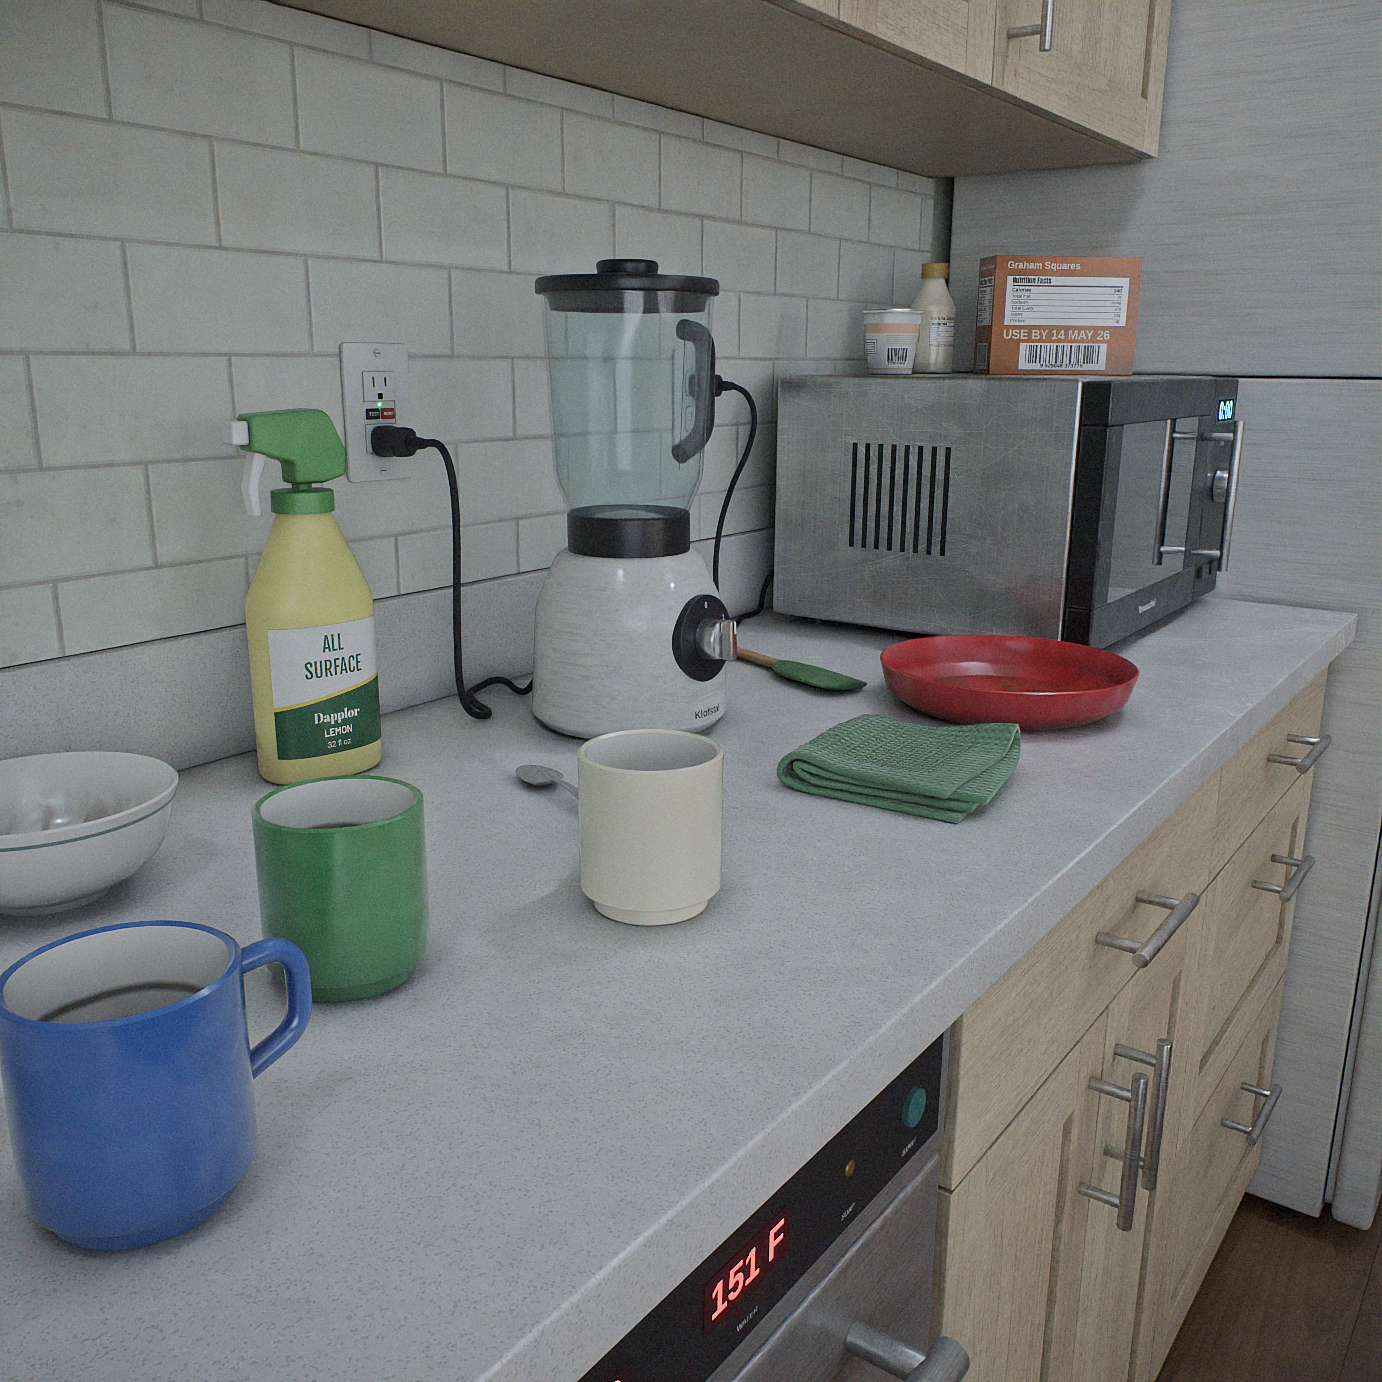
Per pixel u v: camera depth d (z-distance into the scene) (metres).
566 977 0.638
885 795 0.885
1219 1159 1.575
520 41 1.042
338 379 1.027
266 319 0.965
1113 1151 1.062
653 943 0.676
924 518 1.360
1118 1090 0.979
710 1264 0.543
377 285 1.044
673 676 1.011
